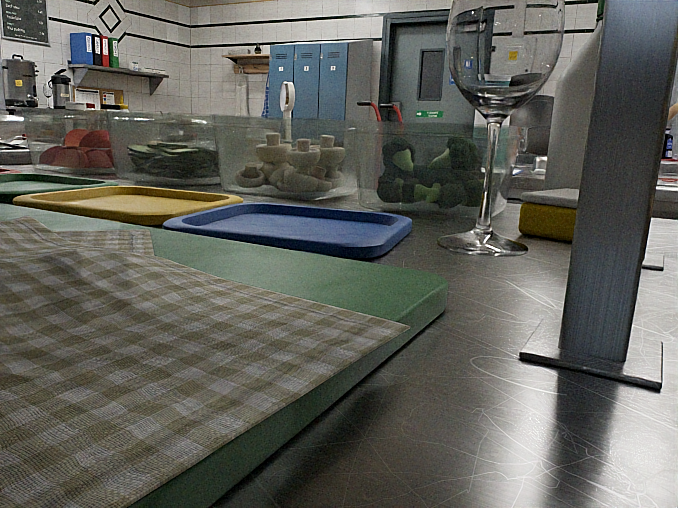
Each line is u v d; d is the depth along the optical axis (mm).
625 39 199
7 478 111
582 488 143
